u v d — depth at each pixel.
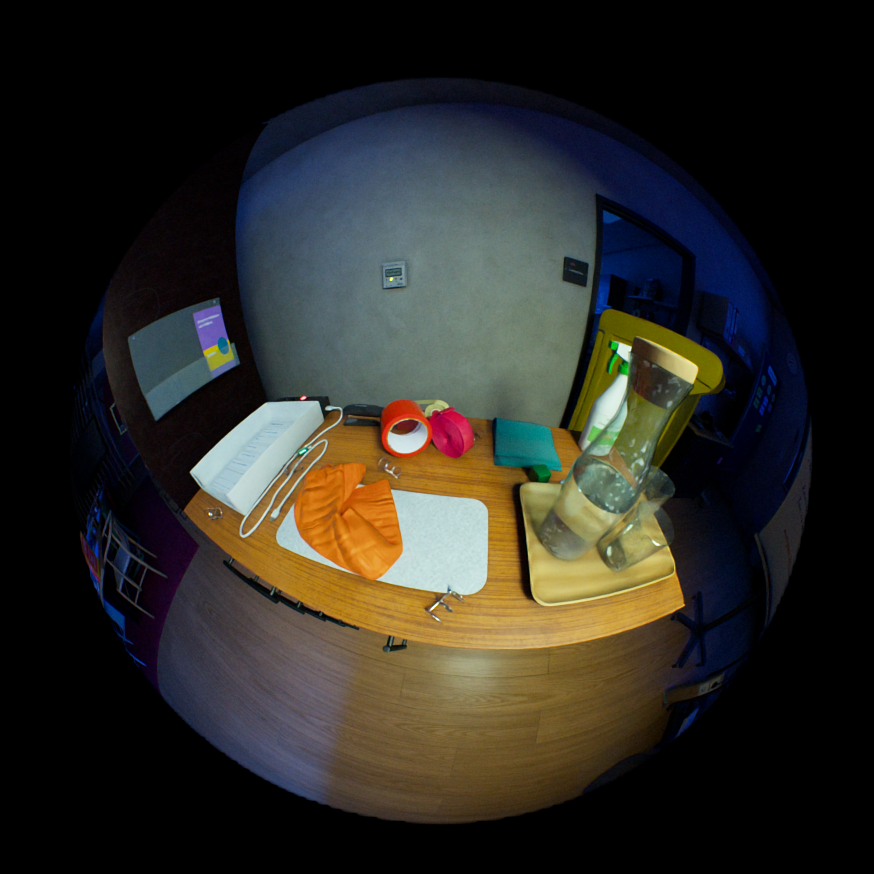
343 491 0.303
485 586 0.235
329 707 0.397
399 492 0.357
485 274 0.933
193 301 0.206
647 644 0.473
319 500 0.294
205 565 0.782
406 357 1.351
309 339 1.314
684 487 1.092
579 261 0.731
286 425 0.530
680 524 1.032
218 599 0.646
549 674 0.549
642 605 0.164
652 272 1.170
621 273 1.801
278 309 1.143
